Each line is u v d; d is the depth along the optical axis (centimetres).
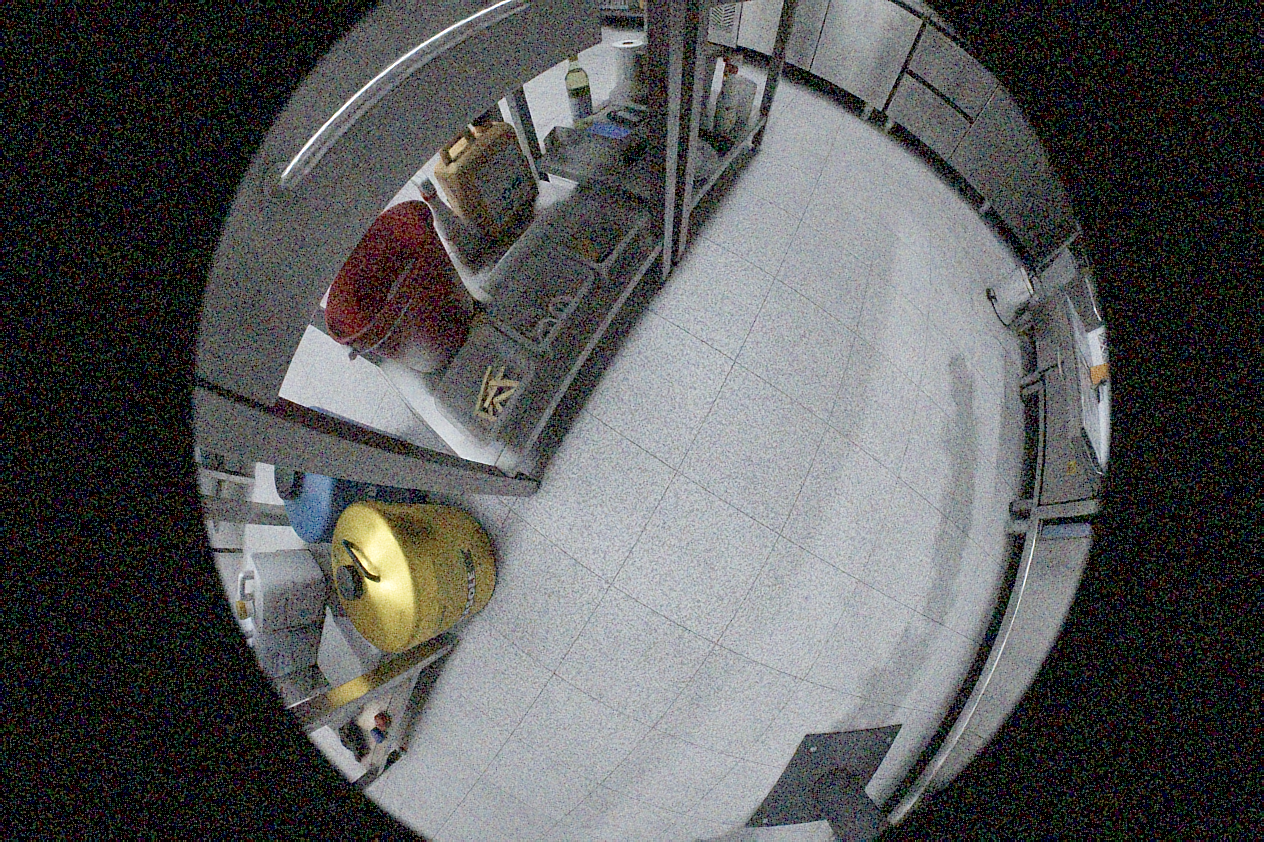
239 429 8.6
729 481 77.3
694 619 69.2
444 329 55.4
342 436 19.8
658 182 55.4
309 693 35.8
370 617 35.9
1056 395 55.2
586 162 78.4
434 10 7.5
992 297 91.8
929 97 77.0
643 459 78.7
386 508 45.3
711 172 74.1
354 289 46.7
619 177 76.2
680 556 73.2
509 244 71.2
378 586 37.4
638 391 82.7
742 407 81.5
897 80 88.9
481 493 50.0
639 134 70.7
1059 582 30.5
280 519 40.7
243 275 6.6
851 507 74.7
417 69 8.1
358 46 5.5
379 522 41.8
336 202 11.2
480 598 62.6
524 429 60.3
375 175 12.8
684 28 29.7
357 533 40.1
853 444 78.8
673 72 33.0
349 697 24.4
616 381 83.4
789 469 77.6
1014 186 71.4
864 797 34.3
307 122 6.0
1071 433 31.4
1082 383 29.9
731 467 78.0
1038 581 39.7
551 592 70.9
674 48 29.0
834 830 29.4
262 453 11.0
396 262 54.7
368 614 35.8
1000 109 47.9
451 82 13.0
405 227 49.3
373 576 36.2
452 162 49.0
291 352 12.3
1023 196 69.8
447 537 56.5
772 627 67.9
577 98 71.3
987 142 68.6
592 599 70.6
